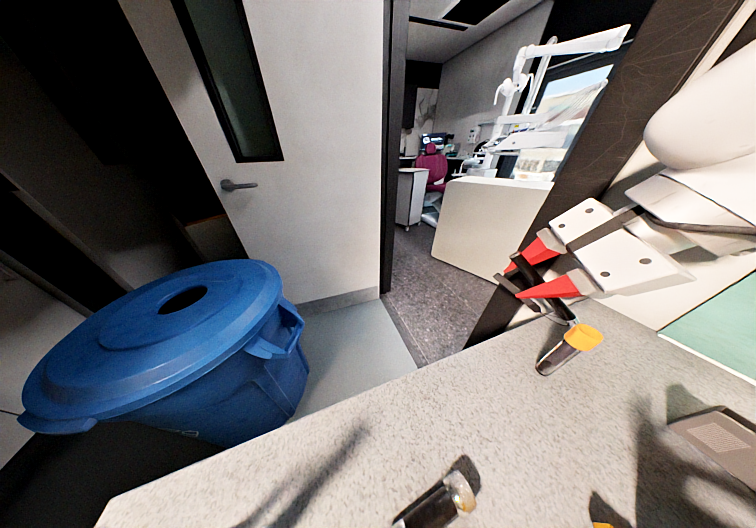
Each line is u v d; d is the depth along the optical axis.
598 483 0.128
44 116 0.891
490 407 0.167
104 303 1.001
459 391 0.178
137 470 0.727
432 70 3.877
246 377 0.530
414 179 2.326
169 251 1.457
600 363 0.197
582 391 0.175
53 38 1.005
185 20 0.528
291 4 0.570
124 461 0.750
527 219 1.276
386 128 0.885
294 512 0.121
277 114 0.701
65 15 1.697
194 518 0.121
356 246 1.155
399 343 1.167
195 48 0.560
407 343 1.164
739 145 0.102
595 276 0.169
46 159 0.862
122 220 1.147
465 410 0.166
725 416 0.127
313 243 1.052
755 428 0.123
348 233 1.085
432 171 2.945
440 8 2.328
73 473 0.725
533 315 0.367
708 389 0.174
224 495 0.128
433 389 0.181
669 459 0.136
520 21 2.507
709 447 0.135
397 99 0.835
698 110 0.107
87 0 1.932
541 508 0.120
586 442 0.146
